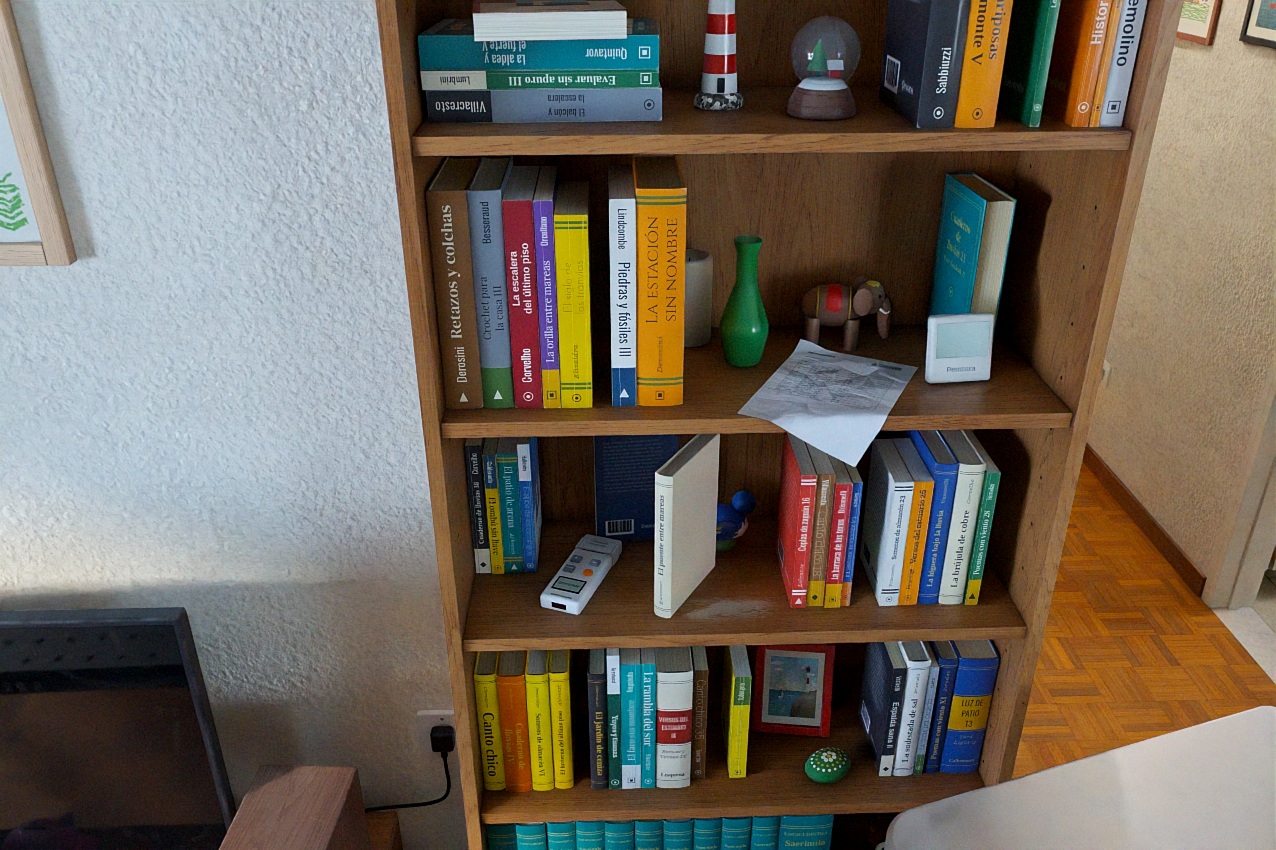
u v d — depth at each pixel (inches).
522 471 50.66
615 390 44.43
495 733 53.42
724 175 49.45
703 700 53.45
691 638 48.96
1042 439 47.38
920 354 49.77
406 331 53.83
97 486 57.40
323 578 60.73
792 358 49.30
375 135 49.22
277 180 50.04
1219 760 45.33
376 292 52.80
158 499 57.91
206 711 52.20
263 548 59.63
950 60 38.07
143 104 48.22
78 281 52.00
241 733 65.95
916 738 54.97
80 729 51.98
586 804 54.35
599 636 48.77
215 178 49.89
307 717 65.53
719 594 51.68
